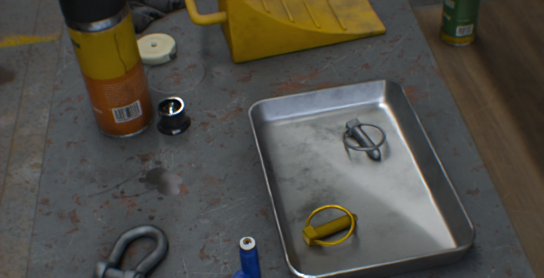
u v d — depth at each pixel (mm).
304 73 842
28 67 1771
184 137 780
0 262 1346
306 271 640
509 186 1068
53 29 1880
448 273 632
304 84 828
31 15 1936
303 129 769
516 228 1012
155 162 755
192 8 836
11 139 1588
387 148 740
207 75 853
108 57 708
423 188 698
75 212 715
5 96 1697
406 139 745
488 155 1116
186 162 753
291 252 651
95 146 780
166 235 685
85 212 714
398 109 771
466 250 621
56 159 770
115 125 773
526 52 1287
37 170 1512
